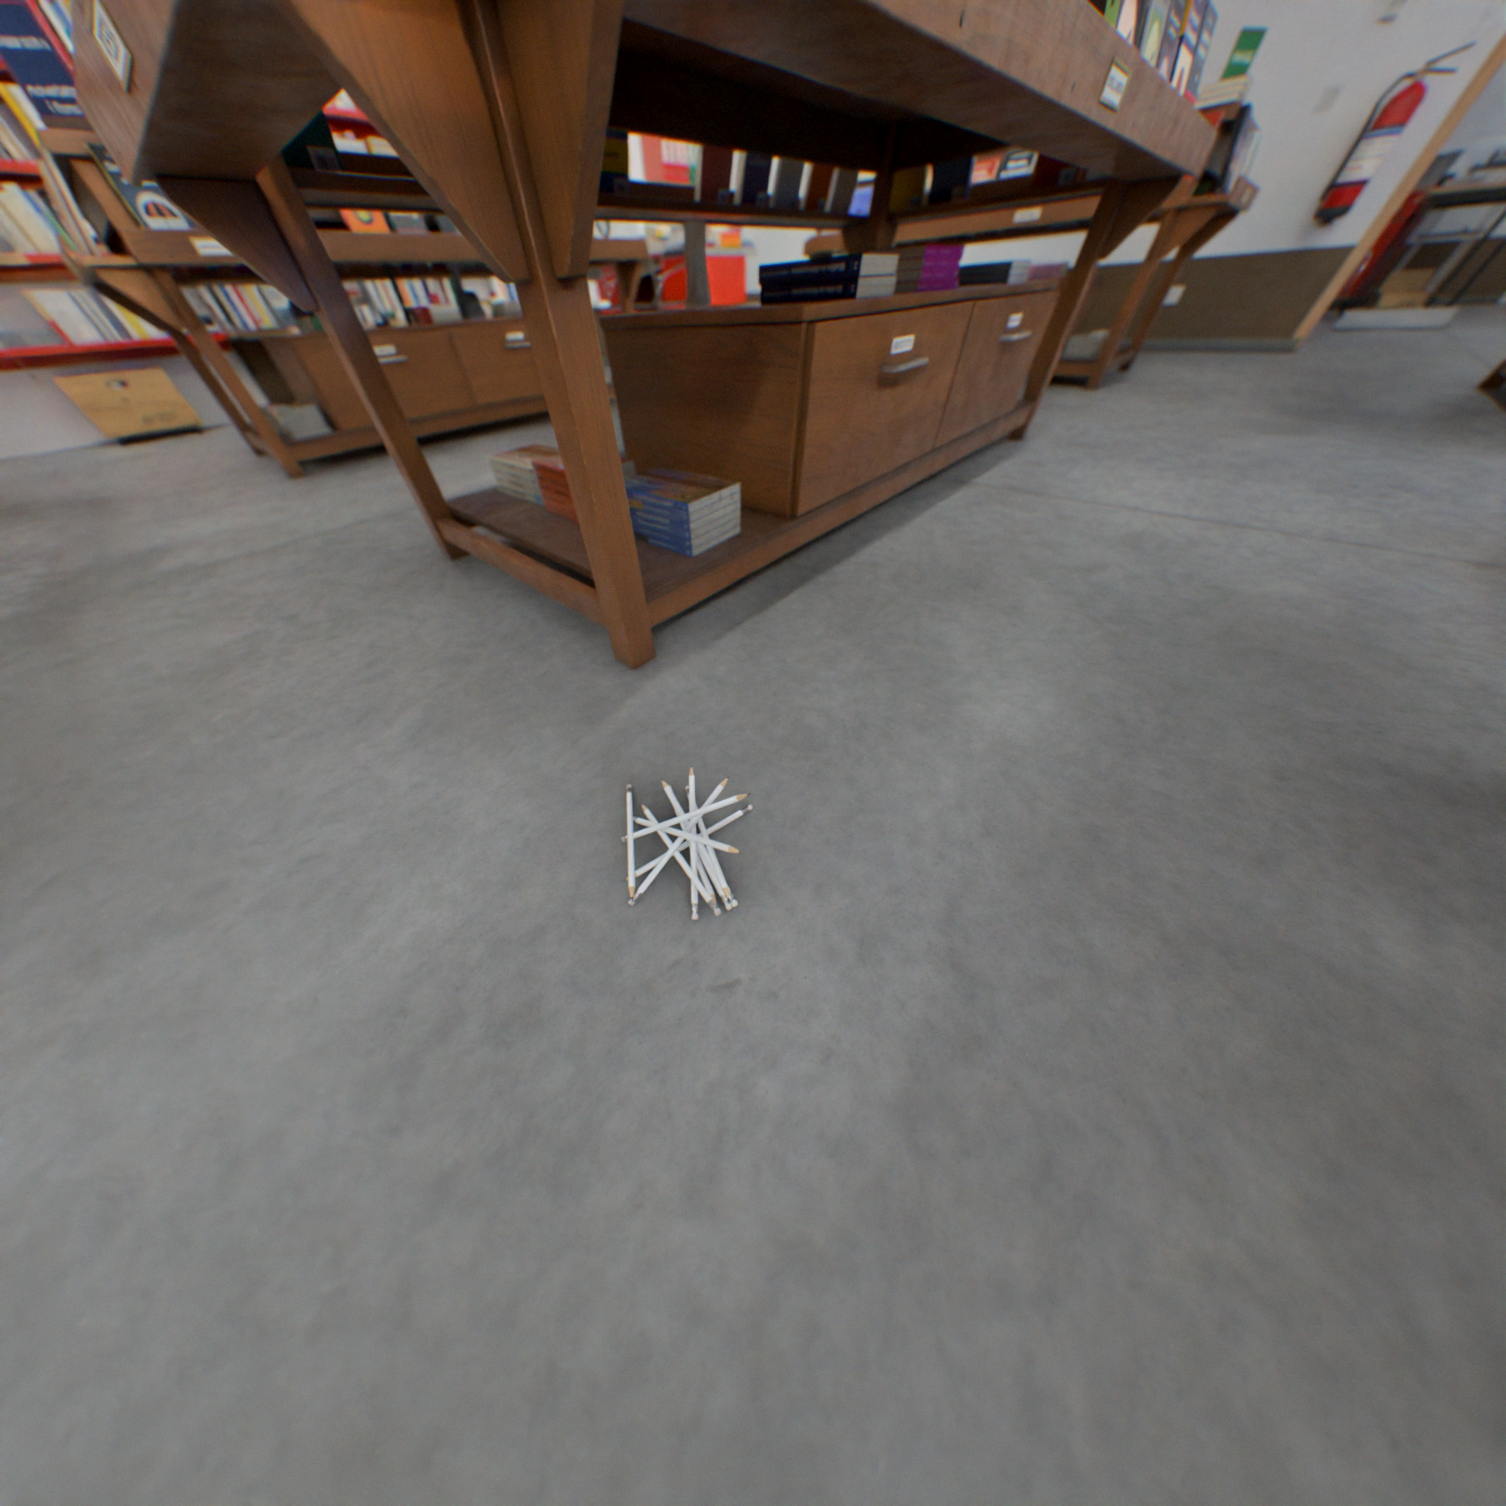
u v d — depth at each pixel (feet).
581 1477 0.794
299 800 1.968
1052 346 4.968
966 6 1.400
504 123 1.146
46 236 7.458
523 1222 1.020
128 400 8.604
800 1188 1.035
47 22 7.037
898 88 1.759
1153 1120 1.086
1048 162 4.528
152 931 1.569
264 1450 0.830
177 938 1.546
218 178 2.203
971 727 2.070
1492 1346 0.839
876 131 4.808
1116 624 2.605
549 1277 0.960
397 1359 0.894
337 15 0.931
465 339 6.795
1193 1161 1.033
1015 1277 0.927
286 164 2.537
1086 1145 1.061
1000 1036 1.222
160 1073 1.264
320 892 1.643
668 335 2.811
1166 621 2.600
